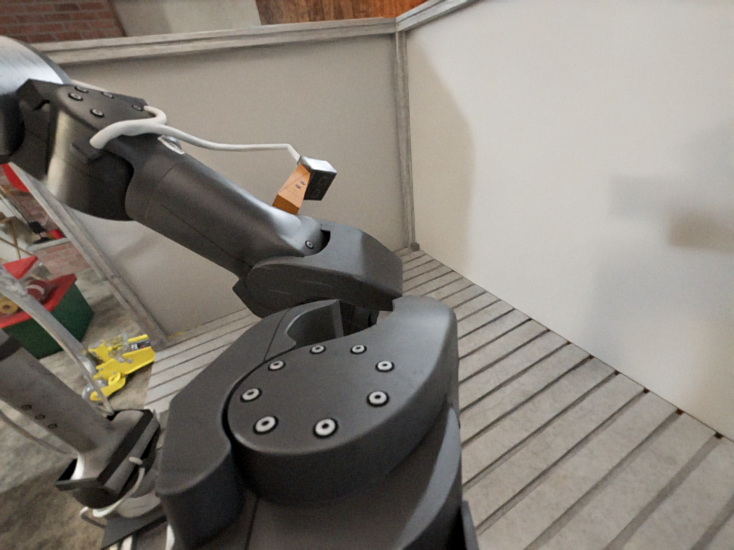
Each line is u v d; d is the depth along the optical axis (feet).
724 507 1.318
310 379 0.229
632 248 1.611
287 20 12.184
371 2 13.288
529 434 1.688
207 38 1.996
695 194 1.315
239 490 0.175
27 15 8.380
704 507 1.323
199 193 0.655
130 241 2.401
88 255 2.239
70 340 5.104
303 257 0.696
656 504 1.384
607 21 1.368
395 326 0.313
